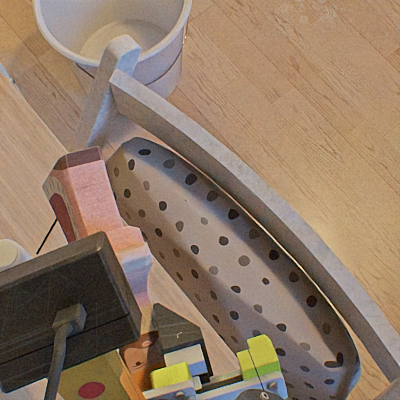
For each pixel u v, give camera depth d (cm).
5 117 81.6
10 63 168.8
